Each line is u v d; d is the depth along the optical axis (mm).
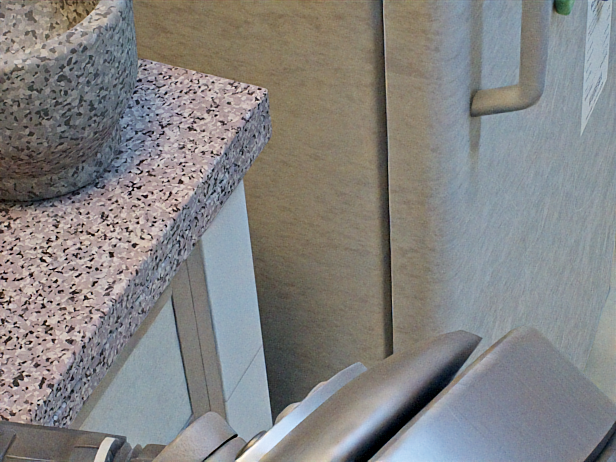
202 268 1009
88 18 841
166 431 1025
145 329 948
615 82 1498
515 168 1193
